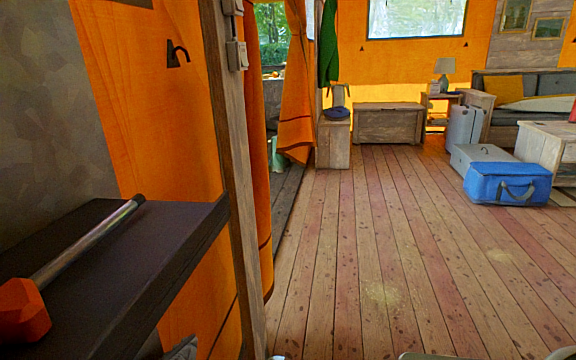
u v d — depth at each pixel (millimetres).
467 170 2738
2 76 216
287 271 1714
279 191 2712
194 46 796
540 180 2206
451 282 1588
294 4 2231
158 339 411
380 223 2149
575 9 3553
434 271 1670
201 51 835
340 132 3022
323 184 2813
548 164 2462
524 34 3600
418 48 3938
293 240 1995
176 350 409
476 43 3824
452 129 3258
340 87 3306
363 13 3880
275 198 2579
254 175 1166
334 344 1279
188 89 772
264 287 1350
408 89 4142
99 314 161
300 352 1250
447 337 1290
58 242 227
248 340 1028
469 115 3002
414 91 4138
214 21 670
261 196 1197
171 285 185
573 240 1883
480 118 3003
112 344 137
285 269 1731
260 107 1098
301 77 2647
